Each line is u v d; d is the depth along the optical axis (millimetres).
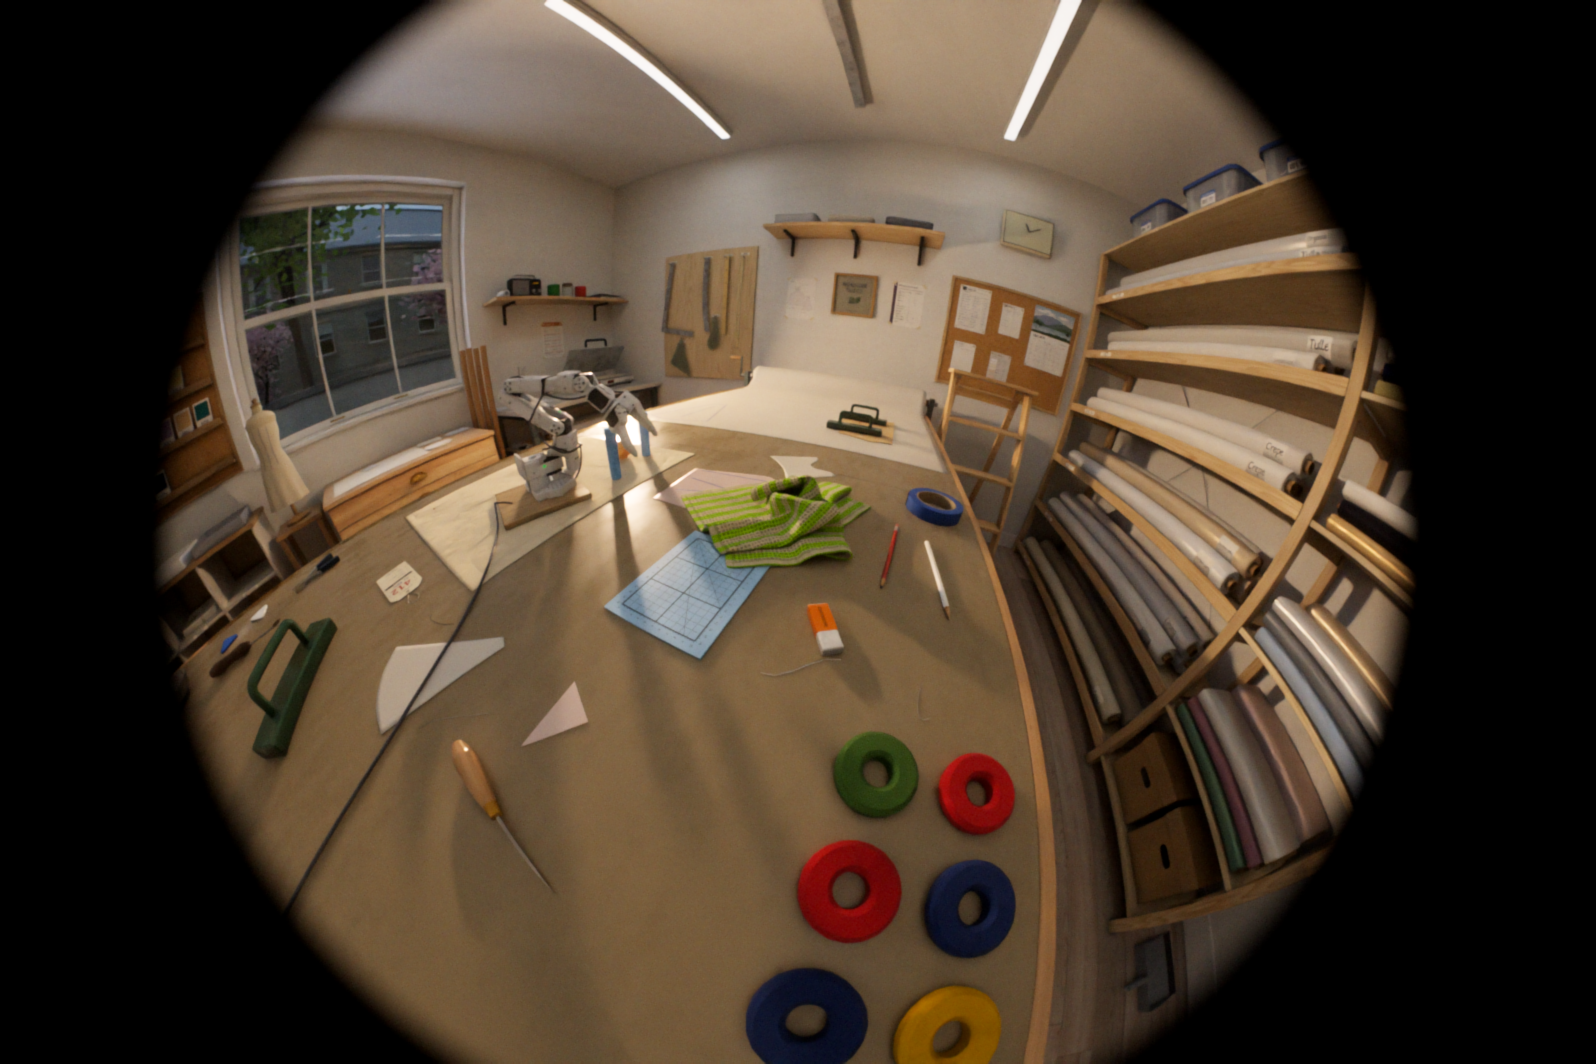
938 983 64
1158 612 745
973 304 1555
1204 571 536
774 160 1411
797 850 147
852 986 70
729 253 1864
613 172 1483
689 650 278
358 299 581
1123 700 830
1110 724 803
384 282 694
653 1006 51
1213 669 546
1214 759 283
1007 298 1449
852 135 1157
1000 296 1461
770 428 1009
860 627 325
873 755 198
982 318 1577
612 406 466
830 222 1400
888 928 100
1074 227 1020
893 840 151
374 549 304
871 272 1685
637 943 83
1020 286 1383
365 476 779
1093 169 676
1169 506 772
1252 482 350
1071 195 909
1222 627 557
